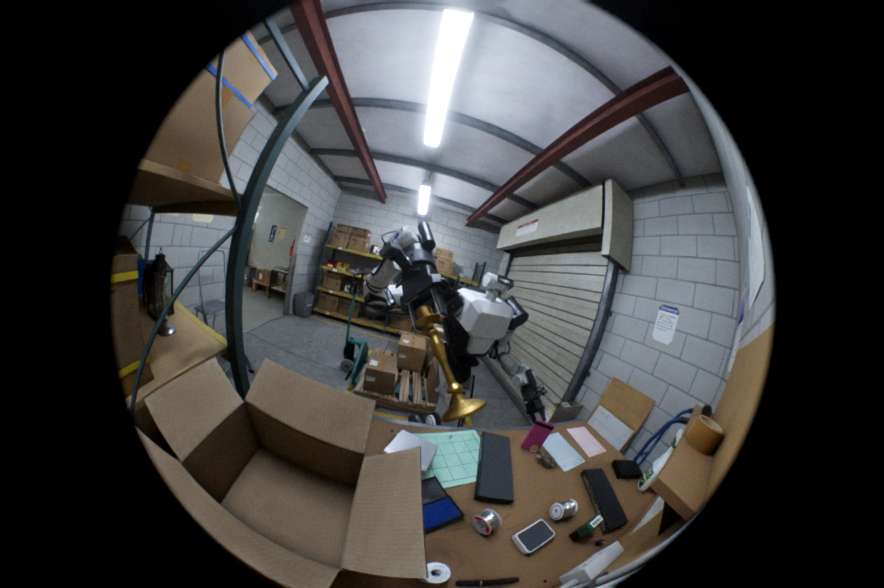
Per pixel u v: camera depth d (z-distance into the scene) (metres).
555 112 0.831
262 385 0.264
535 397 0.823
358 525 0.114
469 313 0.777
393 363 1.920
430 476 0.377
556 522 0.203
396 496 0.167
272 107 0.770
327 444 0.251
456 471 0.411
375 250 3.714
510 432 0.633
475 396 2.399
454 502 0.291
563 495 0.298
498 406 2.245
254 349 1.591
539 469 0.429
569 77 0.439
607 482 0.276
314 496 0.200
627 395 0.966
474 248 4.333
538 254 2.916
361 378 1.864
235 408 0.187
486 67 0.615
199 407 0.102
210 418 0.114
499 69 0.605
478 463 0.448
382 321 4.095
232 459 0.124
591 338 1.499
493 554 0.140
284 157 1.519
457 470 0.415
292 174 1.867
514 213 3.233
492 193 2.746
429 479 0.363
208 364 0.169
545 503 0.282
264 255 3.565
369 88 0.915
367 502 0.157
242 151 0.805
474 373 3.125
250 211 0.291
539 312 2.542
